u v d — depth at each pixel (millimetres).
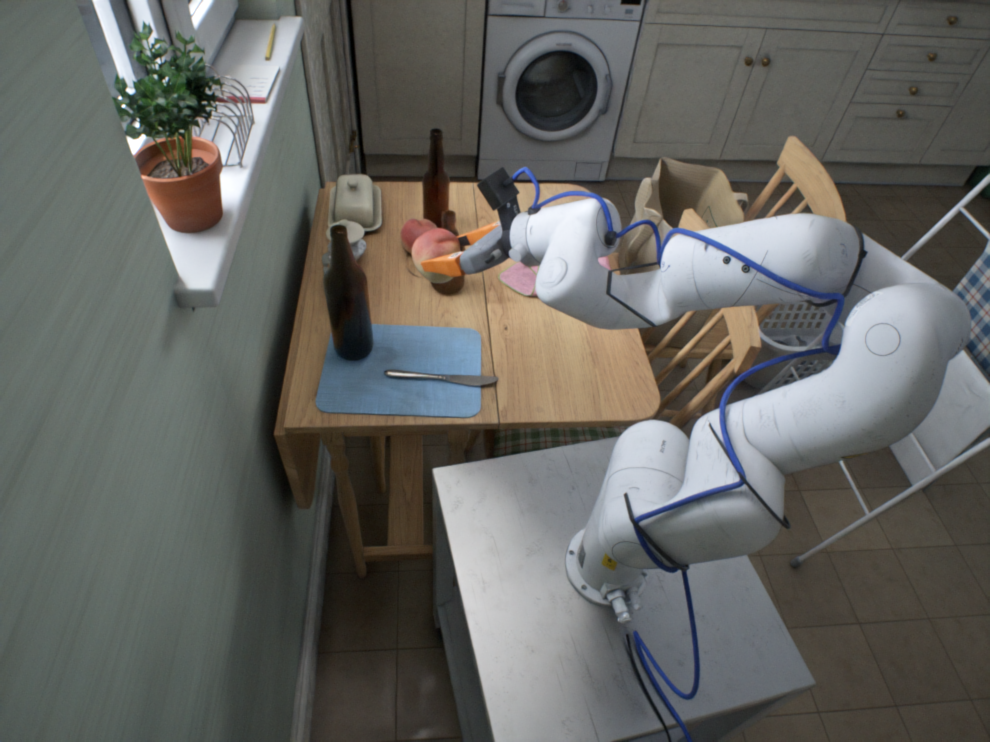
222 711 861
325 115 1977
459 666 1302
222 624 870
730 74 2600
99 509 548
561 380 1152
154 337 667
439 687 1476
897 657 1571
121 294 595
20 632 435
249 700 991
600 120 2733
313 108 1610
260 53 1156
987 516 1860
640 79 2586
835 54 2561
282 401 1113
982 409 1339
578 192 780
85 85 532
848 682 1525
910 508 1866
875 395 517
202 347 812
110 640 561
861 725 1461
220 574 867
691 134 2794
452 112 2650
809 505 1857
